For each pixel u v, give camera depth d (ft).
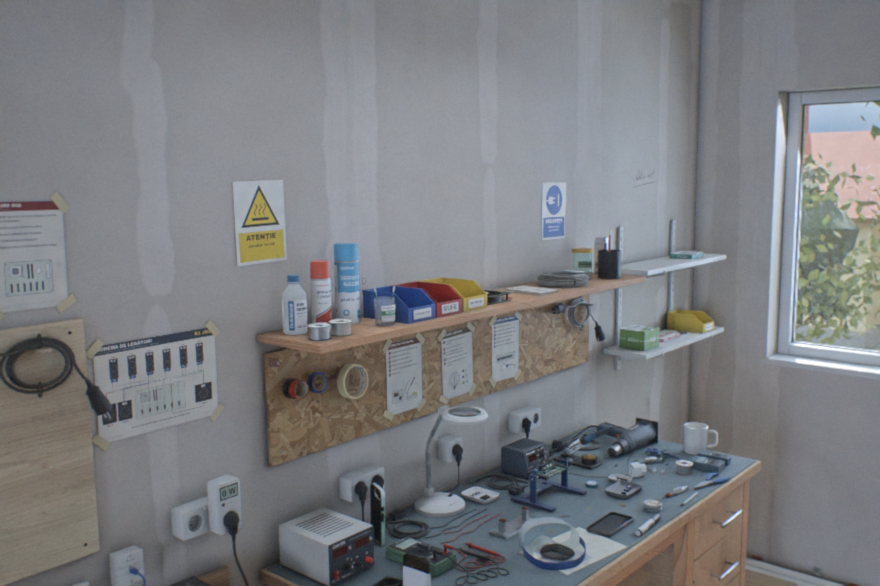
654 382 12.365
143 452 6.246
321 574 6.820
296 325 6.811
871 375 11.559
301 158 7.118
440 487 8.874
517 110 9.317
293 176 7.071
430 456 8.709
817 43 11.515
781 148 12.203
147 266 6.143
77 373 5.764
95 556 6.032
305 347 6.518
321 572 6.818
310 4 7.051
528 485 8.857
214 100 6.442
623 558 7.301
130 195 5.997
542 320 9.917
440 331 8.554
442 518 8.124
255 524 7.084
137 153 6.010
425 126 8.229
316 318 7.056
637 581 9.136
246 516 7.007
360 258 7.728
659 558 8.931
